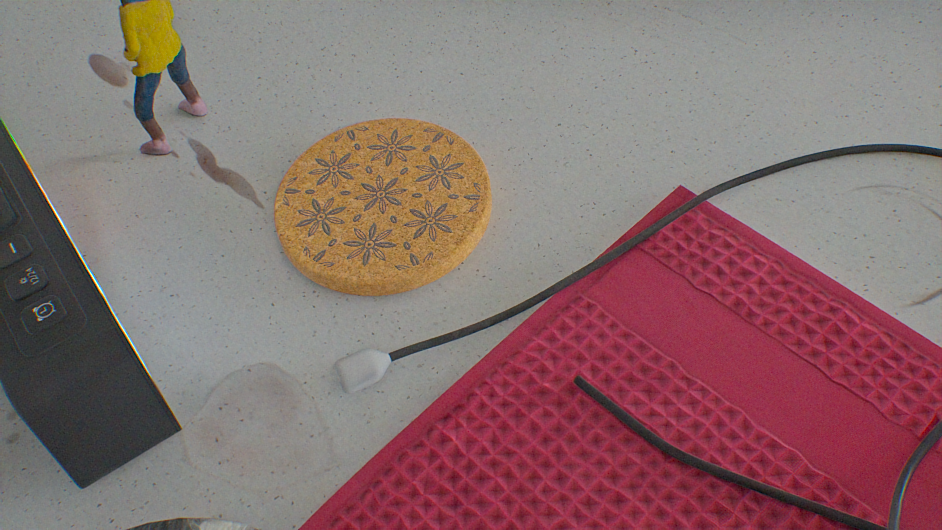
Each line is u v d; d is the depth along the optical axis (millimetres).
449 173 481
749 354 416
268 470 407
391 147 495
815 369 409
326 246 461
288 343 443
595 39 545
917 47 520
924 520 368
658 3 558
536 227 470
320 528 386
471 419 409
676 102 511
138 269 476
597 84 524
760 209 465
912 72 509
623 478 388
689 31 542
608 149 496
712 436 395
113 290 470
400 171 485
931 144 480
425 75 540
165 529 385
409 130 501
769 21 541
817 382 405
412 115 522
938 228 450
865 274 438
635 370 416
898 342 413
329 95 537
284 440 414
